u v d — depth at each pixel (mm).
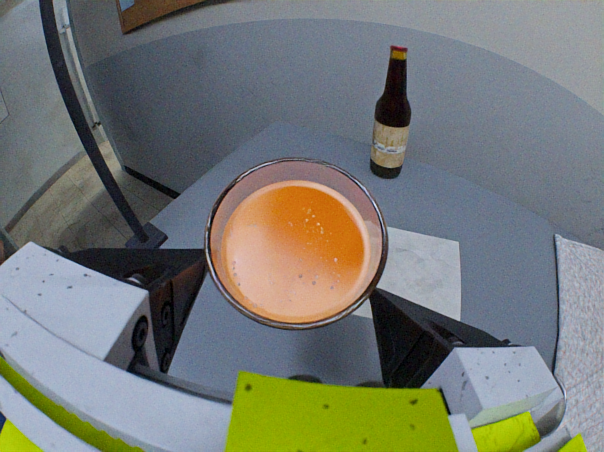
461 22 349
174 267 76
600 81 194
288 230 121
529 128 406
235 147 1041
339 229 122
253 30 618
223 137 1038
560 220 468
